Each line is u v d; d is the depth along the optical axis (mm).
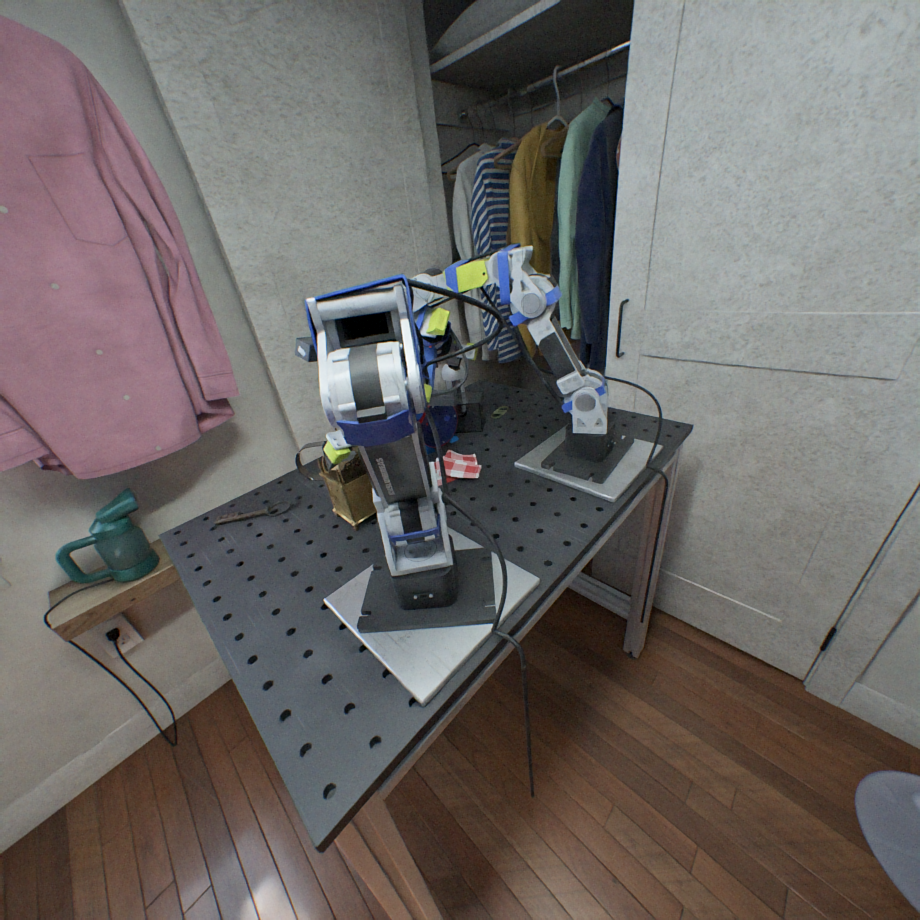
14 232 709
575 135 1058
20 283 709
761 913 826
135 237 801
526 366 2160
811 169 723
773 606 1130
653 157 859
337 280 1177
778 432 930
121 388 842
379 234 1221
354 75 1049
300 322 1141
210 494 1193
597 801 991
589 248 1127
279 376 1141
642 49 801
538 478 769
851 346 781
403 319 330
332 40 997
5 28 638
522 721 1167
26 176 690
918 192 661
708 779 1006
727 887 857
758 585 1132
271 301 1067
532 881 889
